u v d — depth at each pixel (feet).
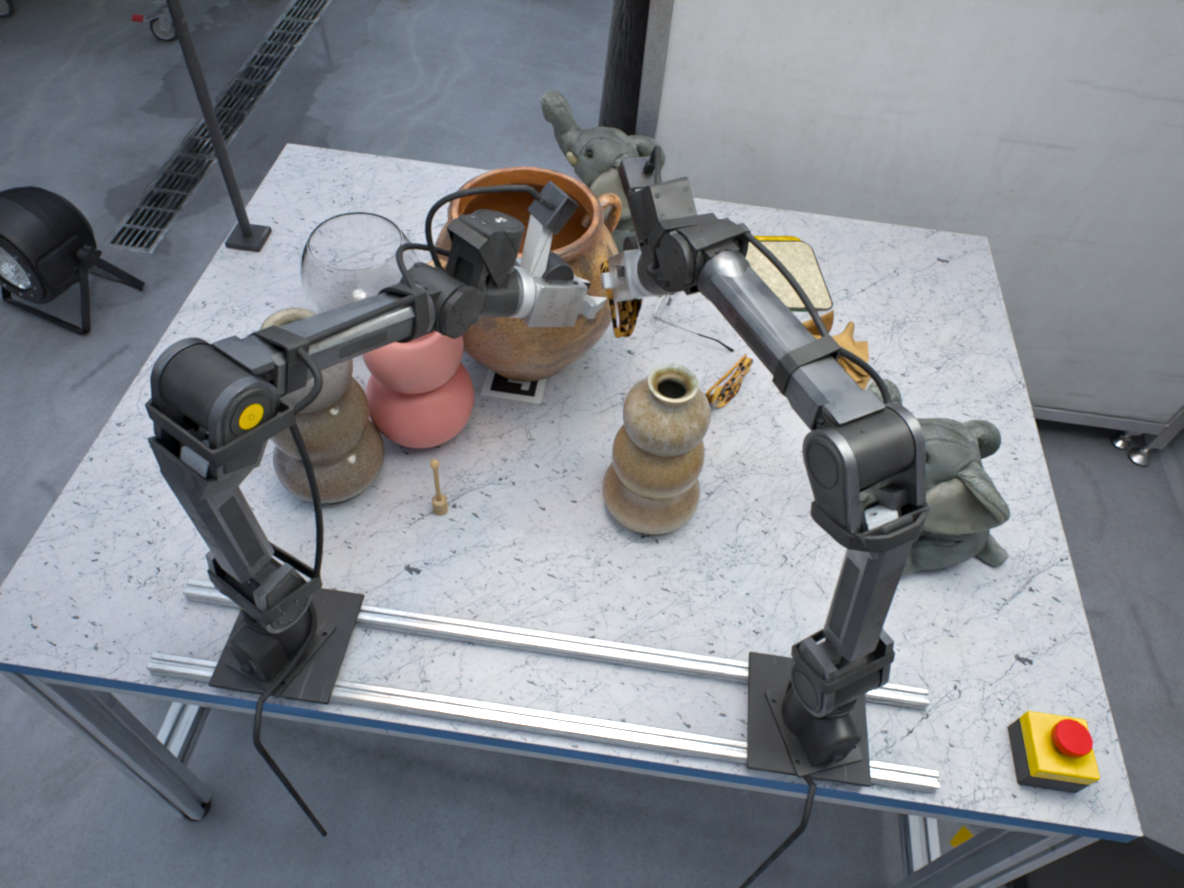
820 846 5.313
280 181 5.170
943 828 5.431
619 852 5.214
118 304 7.860
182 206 8.811
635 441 3.309
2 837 5.039
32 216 6.930
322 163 5.313
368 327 2.599
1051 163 5.413
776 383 2.519
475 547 3.657
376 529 3.680
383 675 3.274
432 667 3.307
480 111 10.312
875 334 4.670
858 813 5.454
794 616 3.552
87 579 3.442
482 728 3.172
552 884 5.078
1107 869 5.261
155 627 3.334
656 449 3.267
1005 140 5.331
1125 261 5.911
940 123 5.297
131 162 9.216
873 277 4.976
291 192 5.110
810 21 4.914
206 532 2.509
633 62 5.633
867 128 5.382
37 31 10.786
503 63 11.064
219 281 4.584
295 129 9.813
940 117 5.266
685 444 3.251
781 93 5.272
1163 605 6.581
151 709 5.566
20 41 10.609
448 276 2.930
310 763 5.420
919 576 3.715
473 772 5.453
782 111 5.363
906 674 3.422
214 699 3.226
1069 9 4.694
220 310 4.448
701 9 4.937
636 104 5.870
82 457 6.770
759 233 5.165
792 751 3.093
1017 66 4.968
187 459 2.356
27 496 6.511
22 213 6.897
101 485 3.726
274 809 5.236
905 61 5.025
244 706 3.245
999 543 3.853
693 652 3.420
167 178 9.102
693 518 3.826
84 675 3.202
